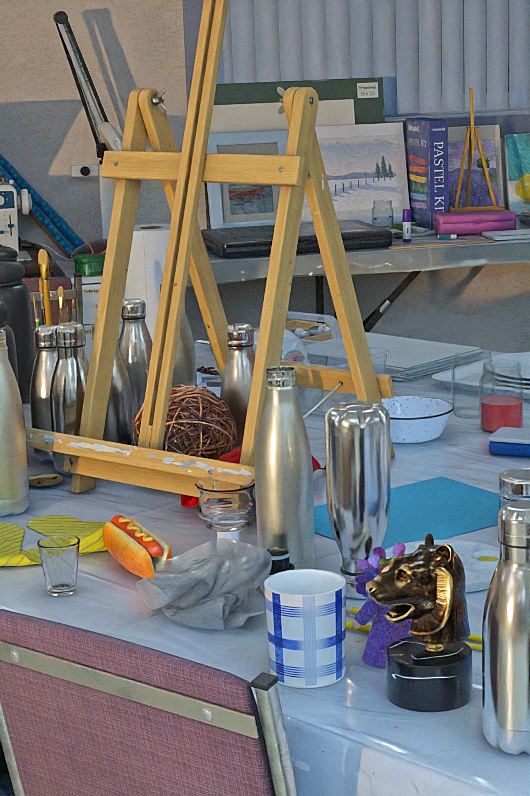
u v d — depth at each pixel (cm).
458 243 467.0
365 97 514.0
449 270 536.1
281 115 508.3
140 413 234.9
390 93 525.7
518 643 144.2
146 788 157.3
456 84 529.8
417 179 509.1
